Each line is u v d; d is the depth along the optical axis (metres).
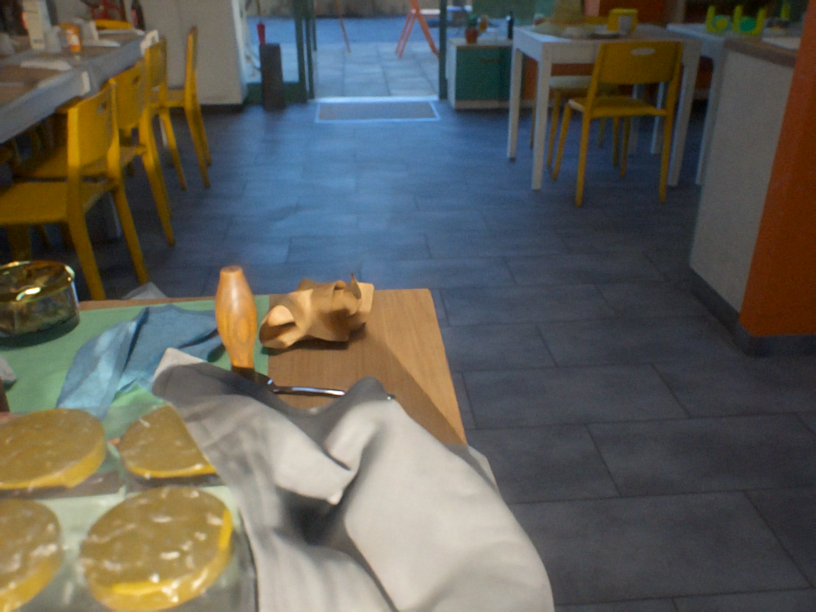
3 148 2.947
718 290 2.554
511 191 3.886
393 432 0.441
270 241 3.254
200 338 0.688
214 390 0.478
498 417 2.052
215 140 4.894
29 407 0.604
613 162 4.295
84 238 2.212
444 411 0.598
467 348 2.398
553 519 1.691
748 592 1.501
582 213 3.572
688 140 4.852
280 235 3.320
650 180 4.054
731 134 2.425
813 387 2.184
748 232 2.343
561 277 2.898
